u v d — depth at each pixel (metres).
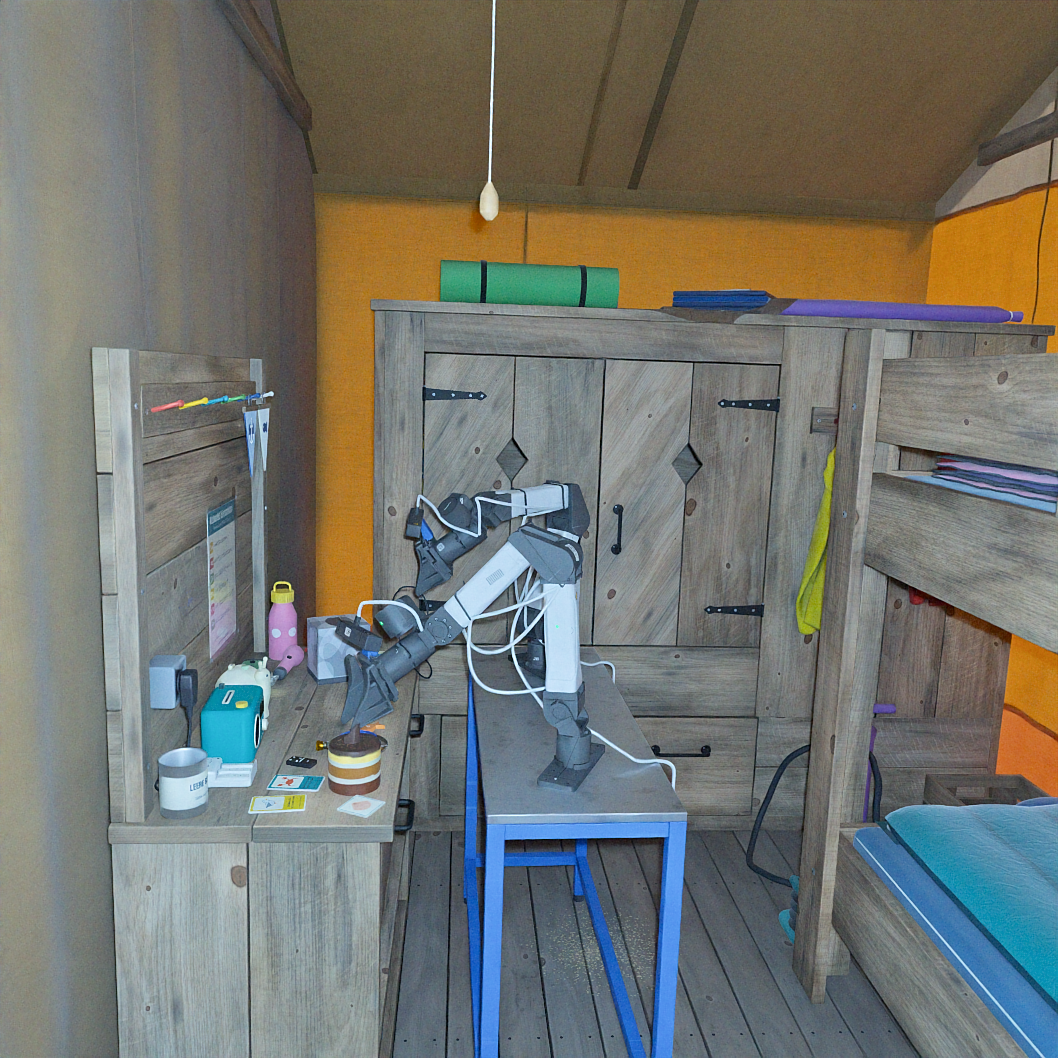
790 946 2.327
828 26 2.689
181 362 1.602
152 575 1.474
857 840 2.065
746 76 2.903
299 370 3.272
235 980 1.431
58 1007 1.324
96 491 1.442
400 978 2.186
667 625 2.793
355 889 1.421
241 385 1.957
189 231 1.928
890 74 2.882
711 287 3.585
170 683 1.436
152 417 1.398
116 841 1.369
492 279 2.643
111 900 1.557
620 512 2.683
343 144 3.250
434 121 3.115
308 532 3.560
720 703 2.842
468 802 2.413
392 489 2.665
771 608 2.804
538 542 1.570
